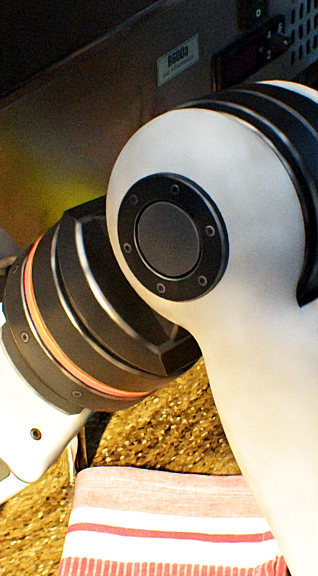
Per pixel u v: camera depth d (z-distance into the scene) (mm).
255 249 381
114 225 406
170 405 1196
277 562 1016
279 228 380
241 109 394
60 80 1126
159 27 1214
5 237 487
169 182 384
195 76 1284
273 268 383
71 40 1375
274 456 394
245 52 1331
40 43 1404
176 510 1076
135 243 398
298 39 1417
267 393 389
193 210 382
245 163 379
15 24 1412
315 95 417
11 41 1428
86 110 1166
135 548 1047
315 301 398
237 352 390
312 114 403
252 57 1345
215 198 380
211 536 1055
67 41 1379
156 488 1089
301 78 1478
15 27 1414
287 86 422
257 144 382
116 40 1171
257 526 1055
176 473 1097
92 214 434
